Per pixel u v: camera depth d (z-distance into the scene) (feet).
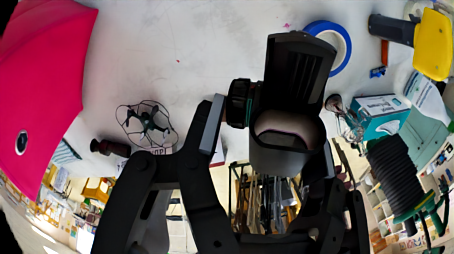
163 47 0.749
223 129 1.214
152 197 0.194
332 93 1.076
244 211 10.241
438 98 0.652
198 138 0.228
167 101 0.990
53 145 0.505
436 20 0.173
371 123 0.944
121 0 0.501
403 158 3.303
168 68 0.839
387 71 0.949
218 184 6.868
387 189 3.318
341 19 0.699
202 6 0.635
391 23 0.496
